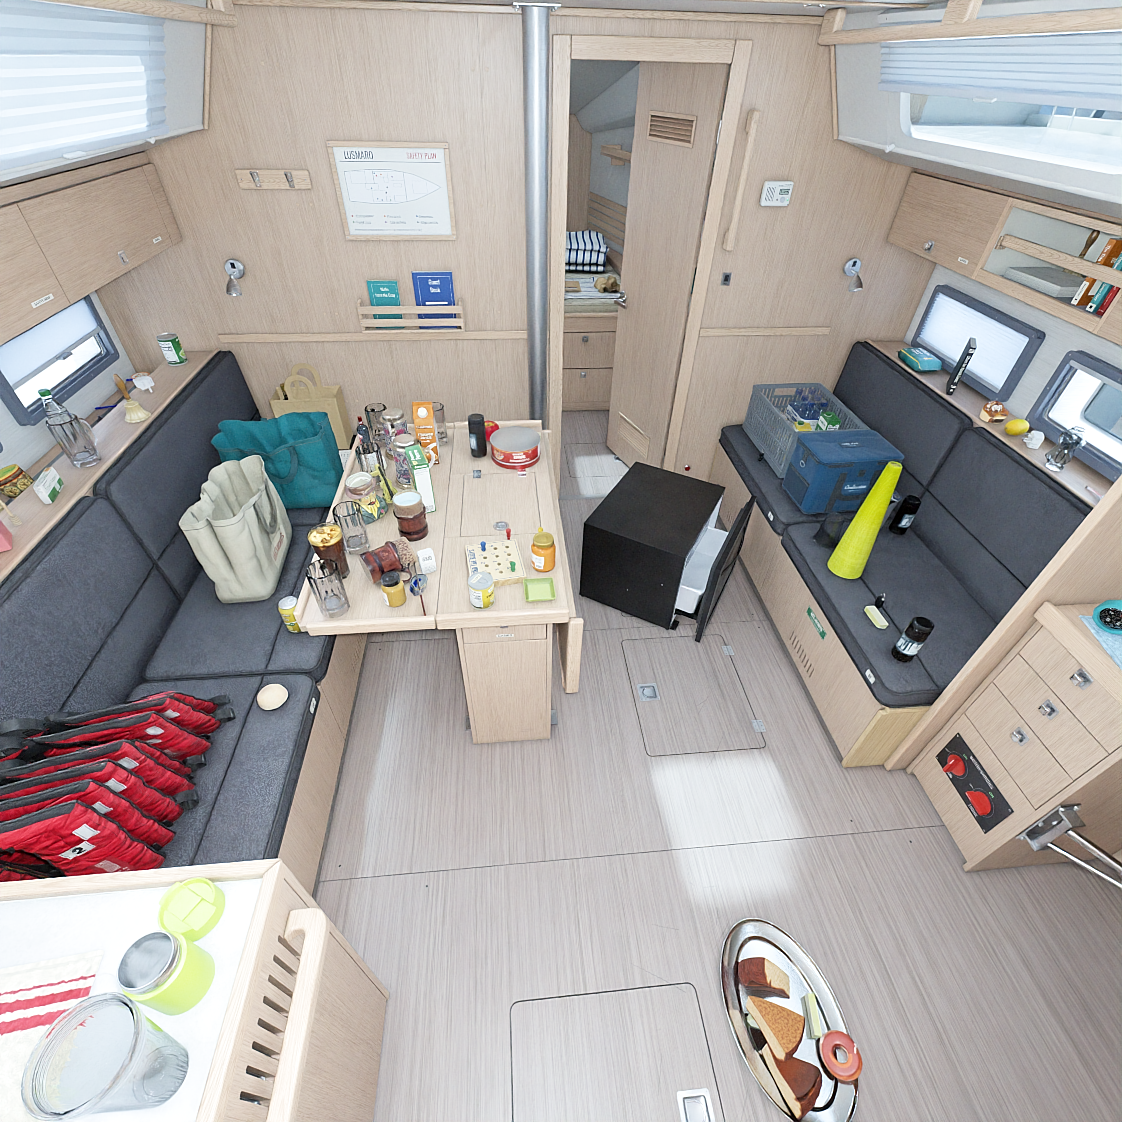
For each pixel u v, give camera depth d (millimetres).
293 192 2104
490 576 1516
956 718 1734
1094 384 1961
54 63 1221
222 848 1300
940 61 1528
